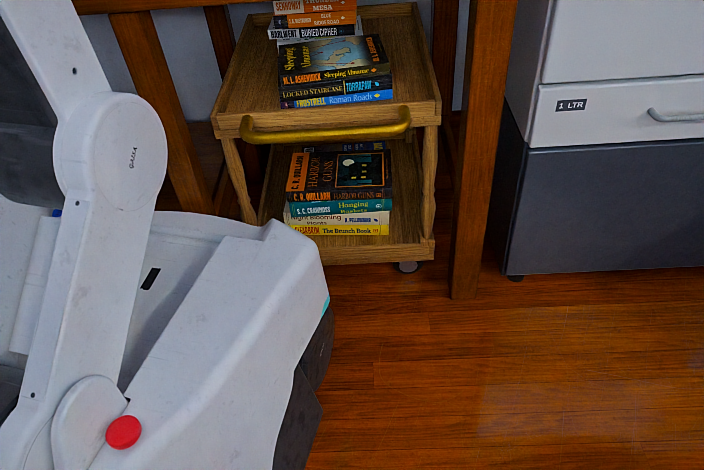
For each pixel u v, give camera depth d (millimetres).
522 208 1062
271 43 1229
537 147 965
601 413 1008
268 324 770
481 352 1126
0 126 612
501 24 791
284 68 963
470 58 840
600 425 992
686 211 1068
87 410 600
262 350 765
